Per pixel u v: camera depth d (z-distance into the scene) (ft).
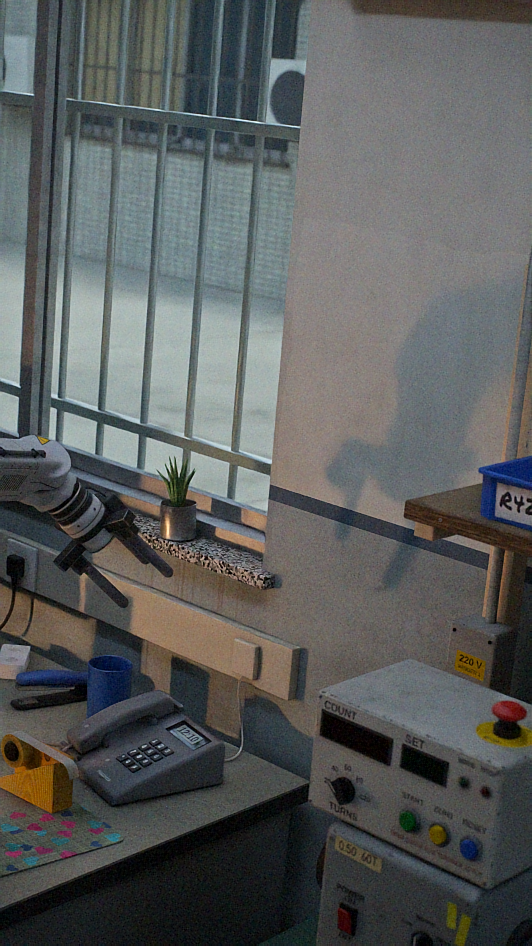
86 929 7.569
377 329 8.000
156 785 8.178
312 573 8.503
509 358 7.495
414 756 5.994
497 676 7.360
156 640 9.293
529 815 5.941
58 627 9.999
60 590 9.825
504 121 7.348
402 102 7.720
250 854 8.379
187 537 9.130
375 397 8.064
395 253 7.864
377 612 8.235
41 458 7.430
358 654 8.359
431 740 5.939
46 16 9.656
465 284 7.609
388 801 6.117
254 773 8.585
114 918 7.699
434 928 5.979
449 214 7.619
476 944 5.889
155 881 7.861
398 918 6.093
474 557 7.777
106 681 8.941
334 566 8.393
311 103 8.099
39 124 9.824
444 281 7.688
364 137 7.901
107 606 9.547
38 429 10.360
